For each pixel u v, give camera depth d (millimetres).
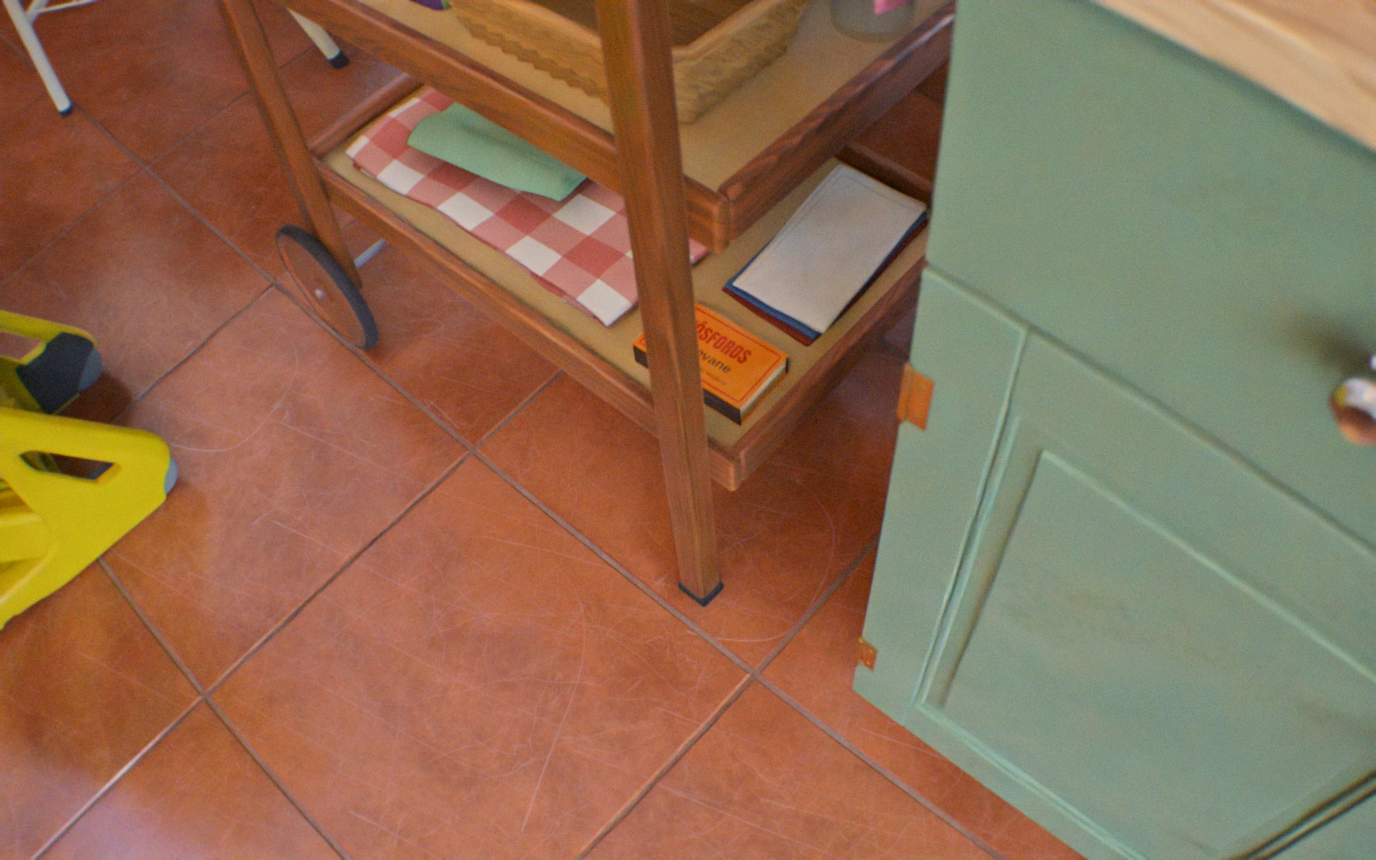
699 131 708
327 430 1200
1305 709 492
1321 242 324
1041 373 479
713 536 973
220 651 1053
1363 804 495
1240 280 362
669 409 802
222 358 1271
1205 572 487
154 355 1282
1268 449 403
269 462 1181
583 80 723
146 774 979
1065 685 657
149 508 1142
